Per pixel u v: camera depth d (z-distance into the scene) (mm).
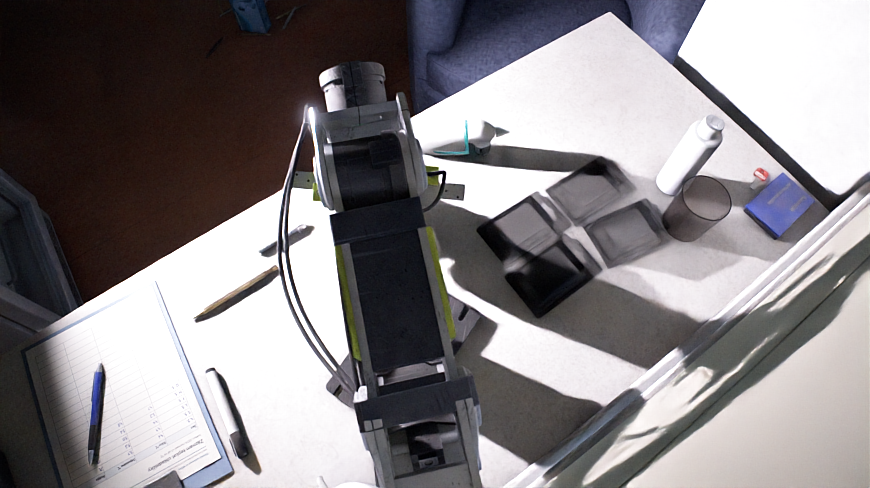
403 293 391
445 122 872
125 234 1805
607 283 827
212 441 717
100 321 787
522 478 623
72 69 2125
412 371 505
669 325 799
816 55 814
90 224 1820
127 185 1888
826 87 827
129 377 752
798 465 174
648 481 300
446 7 1490
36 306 1298
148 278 822
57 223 1820
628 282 828
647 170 915
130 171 1913
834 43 778
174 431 722
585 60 1020
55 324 787
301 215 871
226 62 2136
